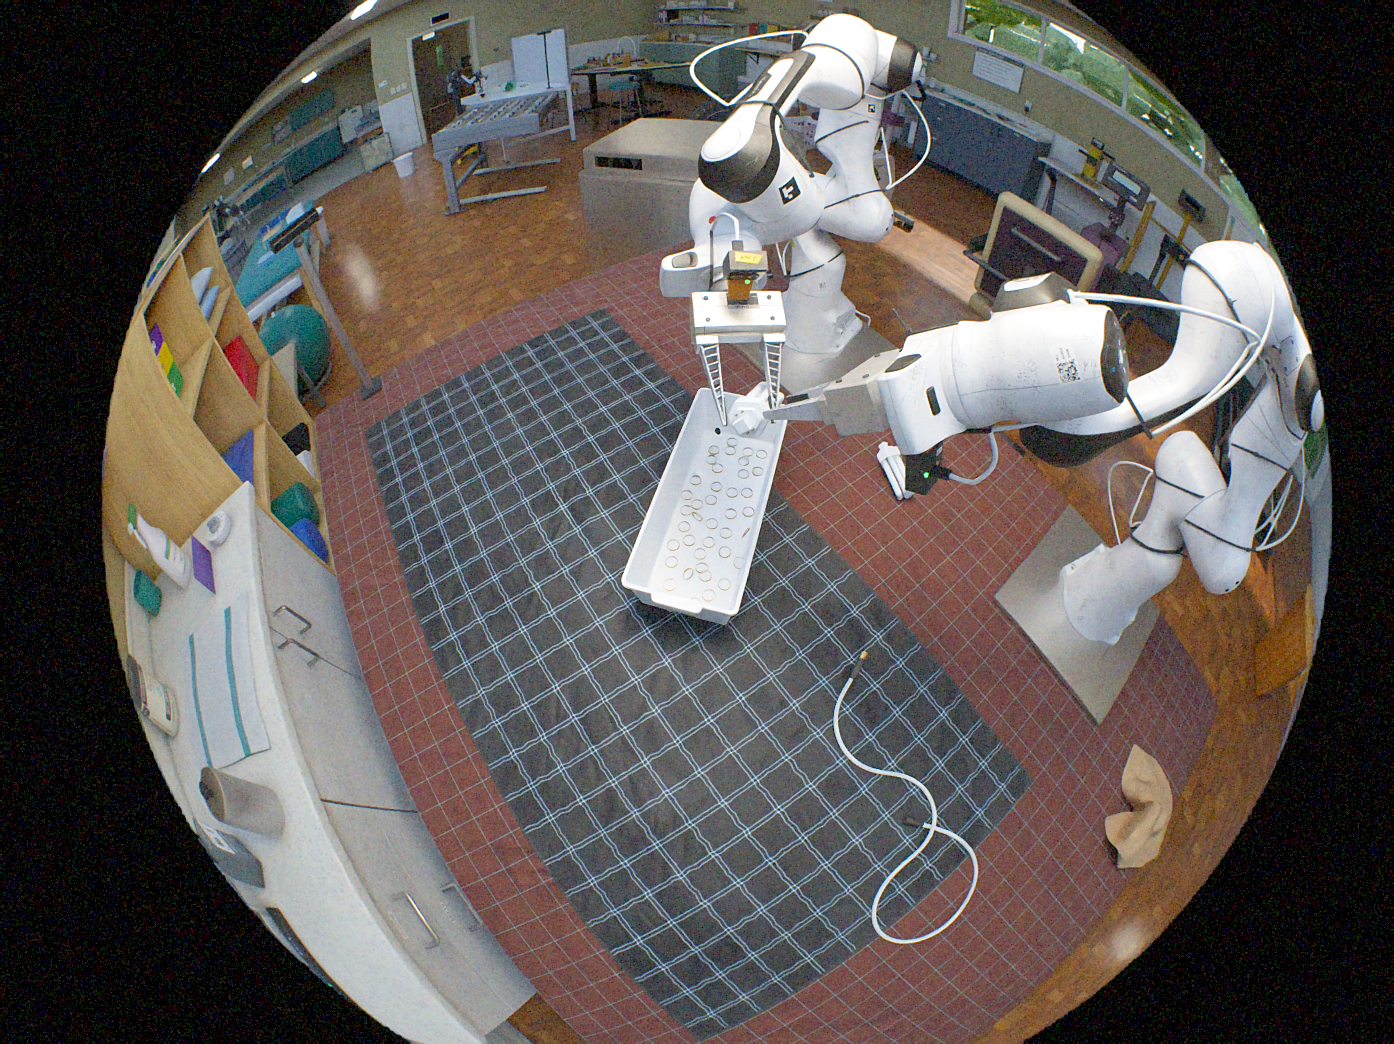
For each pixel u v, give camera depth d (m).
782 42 4.643
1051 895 0.480
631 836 0.575
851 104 0.511
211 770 0.309
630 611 0.757
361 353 2.318
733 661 0.719
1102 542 0.821
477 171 3.731
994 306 0.349
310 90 4.397
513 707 0.666
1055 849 0.527
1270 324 0.178
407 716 0.641
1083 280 1.195
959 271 2.843
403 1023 0.238
